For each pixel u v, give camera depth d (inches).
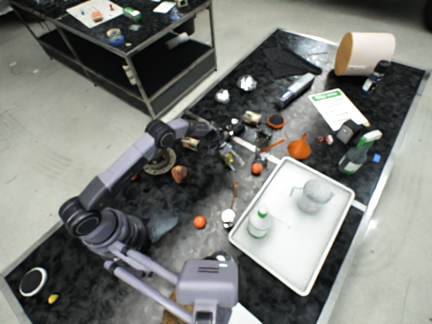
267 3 152.71
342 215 37.00
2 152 95.09
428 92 95.79
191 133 33.22
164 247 37.36
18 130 101.83
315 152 45.50
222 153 38.27
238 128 48.99
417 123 87.14
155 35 76.54
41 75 125.01
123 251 20.44
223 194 41.89
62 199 80.31
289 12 143.49
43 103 111.21
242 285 33.46
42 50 140.32
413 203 70.10
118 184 27.09
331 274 33.38
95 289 34.65
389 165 42.63
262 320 30.95
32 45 144.86
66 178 85.22
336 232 35.59
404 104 50.84
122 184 27.65
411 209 69.13
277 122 49.56
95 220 26.80
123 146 91.89
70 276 35.96
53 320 32.80
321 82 57.04
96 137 95.81
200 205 41.02
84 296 34.23
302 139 42.87
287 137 48.15
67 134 98.10
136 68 100.36
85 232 26.71
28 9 97.22
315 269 33.29
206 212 40.19
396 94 52.75
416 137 83.60
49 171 87.66
